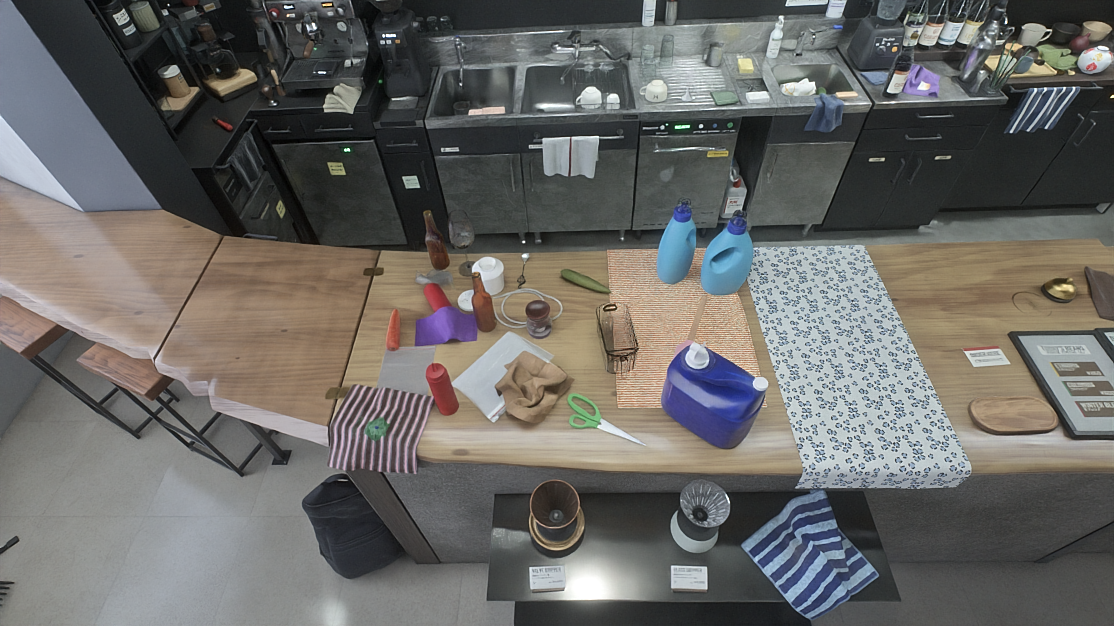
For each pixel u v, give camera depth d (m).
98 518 2.376
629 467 1.406
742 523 1.561
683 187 2.939
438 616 2.068
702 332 1.649
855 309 1.678
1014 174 3.014
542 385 1.476
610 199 3.004
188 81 2.851
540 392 1.479
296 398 1.581
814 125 2.648
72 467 2.536
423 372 1.615
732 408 1.297
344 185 2.960
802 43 2.814
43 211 2.201
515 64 2.967
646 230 3.339
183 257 1.984
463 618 2.060
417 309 1.770
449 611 2.077
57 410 2.738
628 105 2.833
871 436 1.416
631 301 1.740
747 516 1.572
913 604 2.010
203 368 1.666
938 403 1.465
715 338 1.633
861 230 3.241
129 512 2.386
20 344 2.069
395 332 1.670
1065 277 1.715
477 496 1.676
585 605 2.062
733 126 2.664
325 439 1.523
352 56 2.607
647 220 3.124
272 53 2.712
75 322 1.812
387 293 1.821
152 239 2.056
